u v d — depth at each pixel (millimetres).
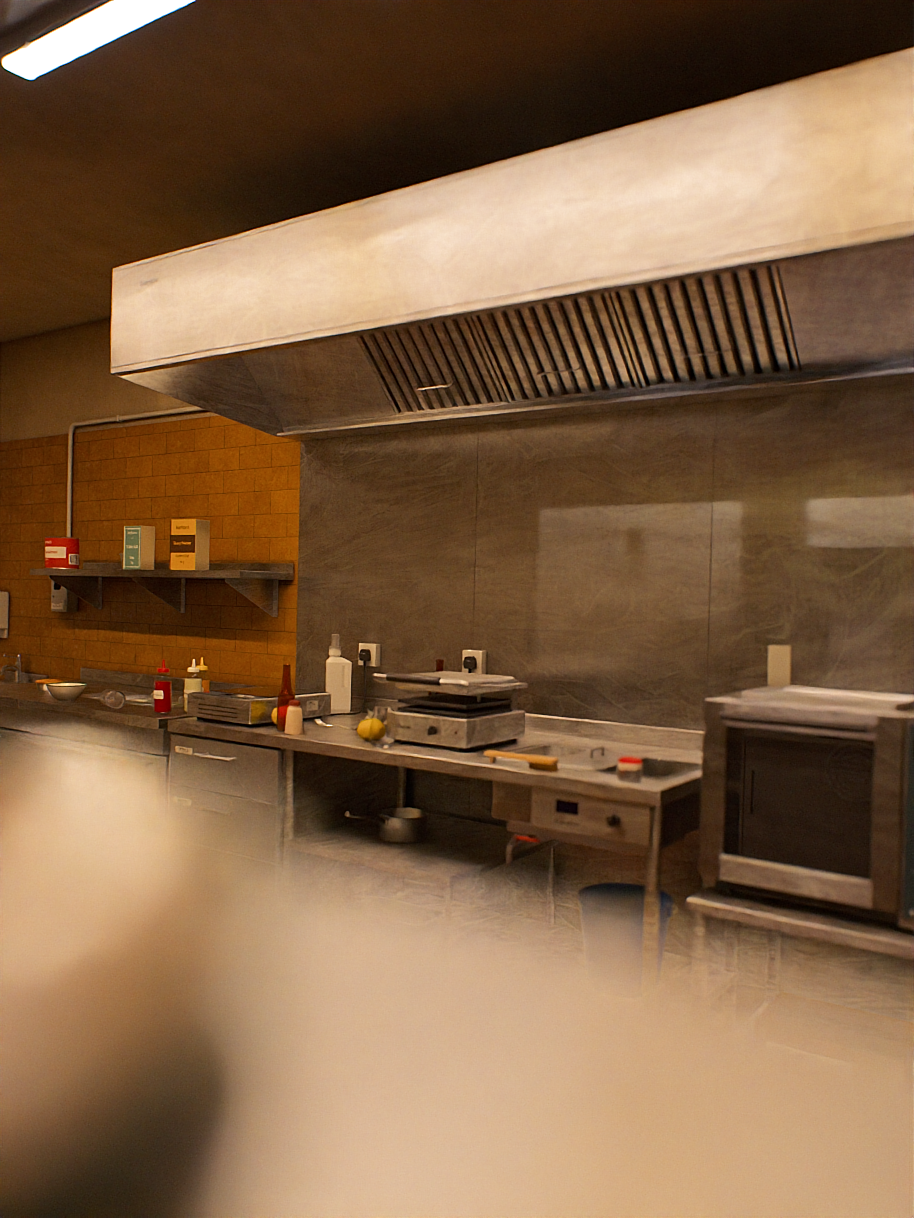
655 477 3254
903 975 2819
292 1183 122
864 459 2880
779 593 3021
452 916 226
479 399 3543
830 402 2935
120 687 4703
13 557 5415
